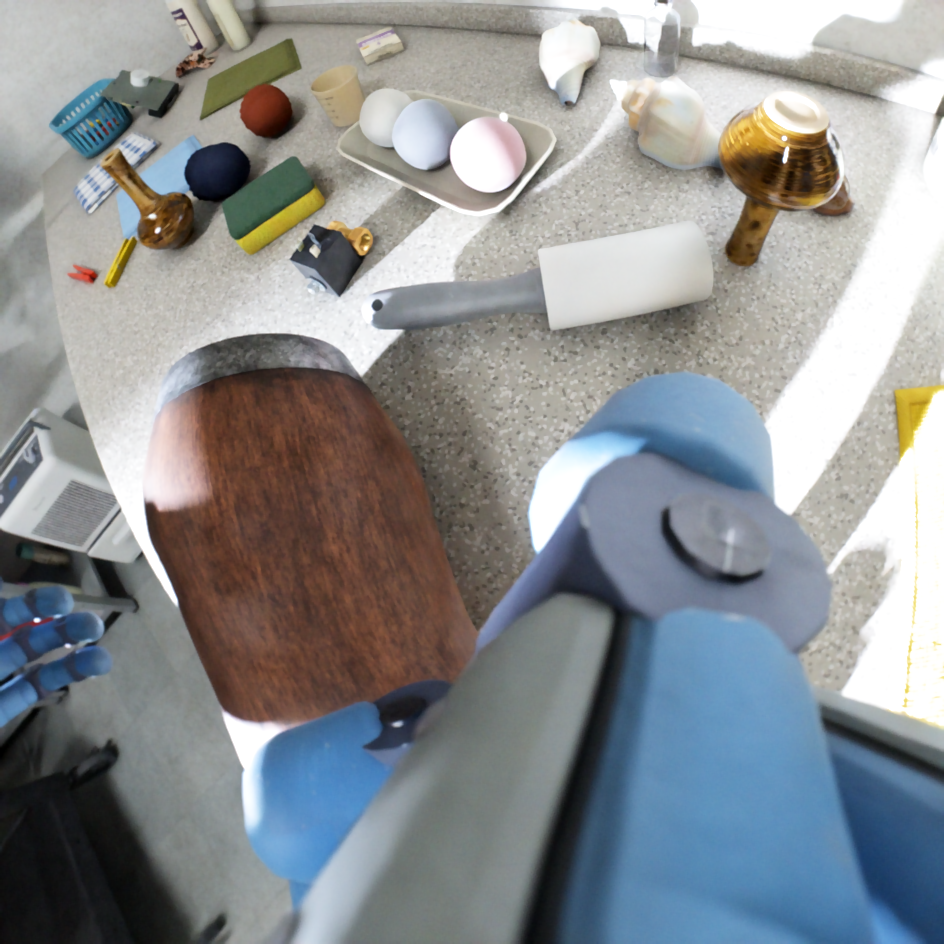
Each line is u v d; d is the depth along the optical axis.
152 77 0.719
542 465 0.192
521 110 0.435
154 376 0.267
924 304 0.182
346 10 0.745
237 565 0.079
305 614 0.073
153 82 0.710
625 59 0.471
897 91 0.312
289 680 0.054
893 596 0.073
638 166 0.342
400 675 0.063
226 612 0.067
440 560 0.117
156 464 0.104
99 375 0.270
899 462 0.125
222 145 0.420
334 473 0.116
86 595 0.432
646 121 0.327
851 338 0.190
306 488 0.107
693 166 0.323
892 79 0.309
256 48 0.814
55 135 0.701
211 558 0.079
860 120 0.317
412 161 0.363
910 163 0.264
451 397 0.232
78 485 0.547
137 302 0.334
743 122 0.195
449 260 0.311
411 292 0.253
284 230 0.366
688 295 0.218
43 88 0.653
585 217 0.315
